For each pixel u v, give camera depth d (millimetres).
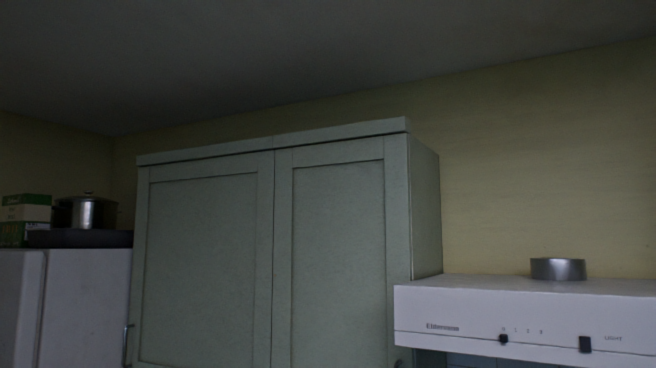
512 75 1253
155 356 1374
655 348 659
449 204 1292
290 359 1131
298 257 1164
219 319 1268
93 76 1367
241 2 951
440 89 1353
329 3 955
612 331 687
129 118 1818
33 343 1193
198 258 1340
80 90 1491
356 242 1087
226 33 1090
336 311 1089
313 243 1147
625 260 1065
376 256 1056
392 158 1061
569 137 1161
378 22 1036
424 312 835
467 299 800
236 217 1287
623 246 1071
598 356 692
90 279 1349
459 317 802
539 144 1194
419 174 1122
